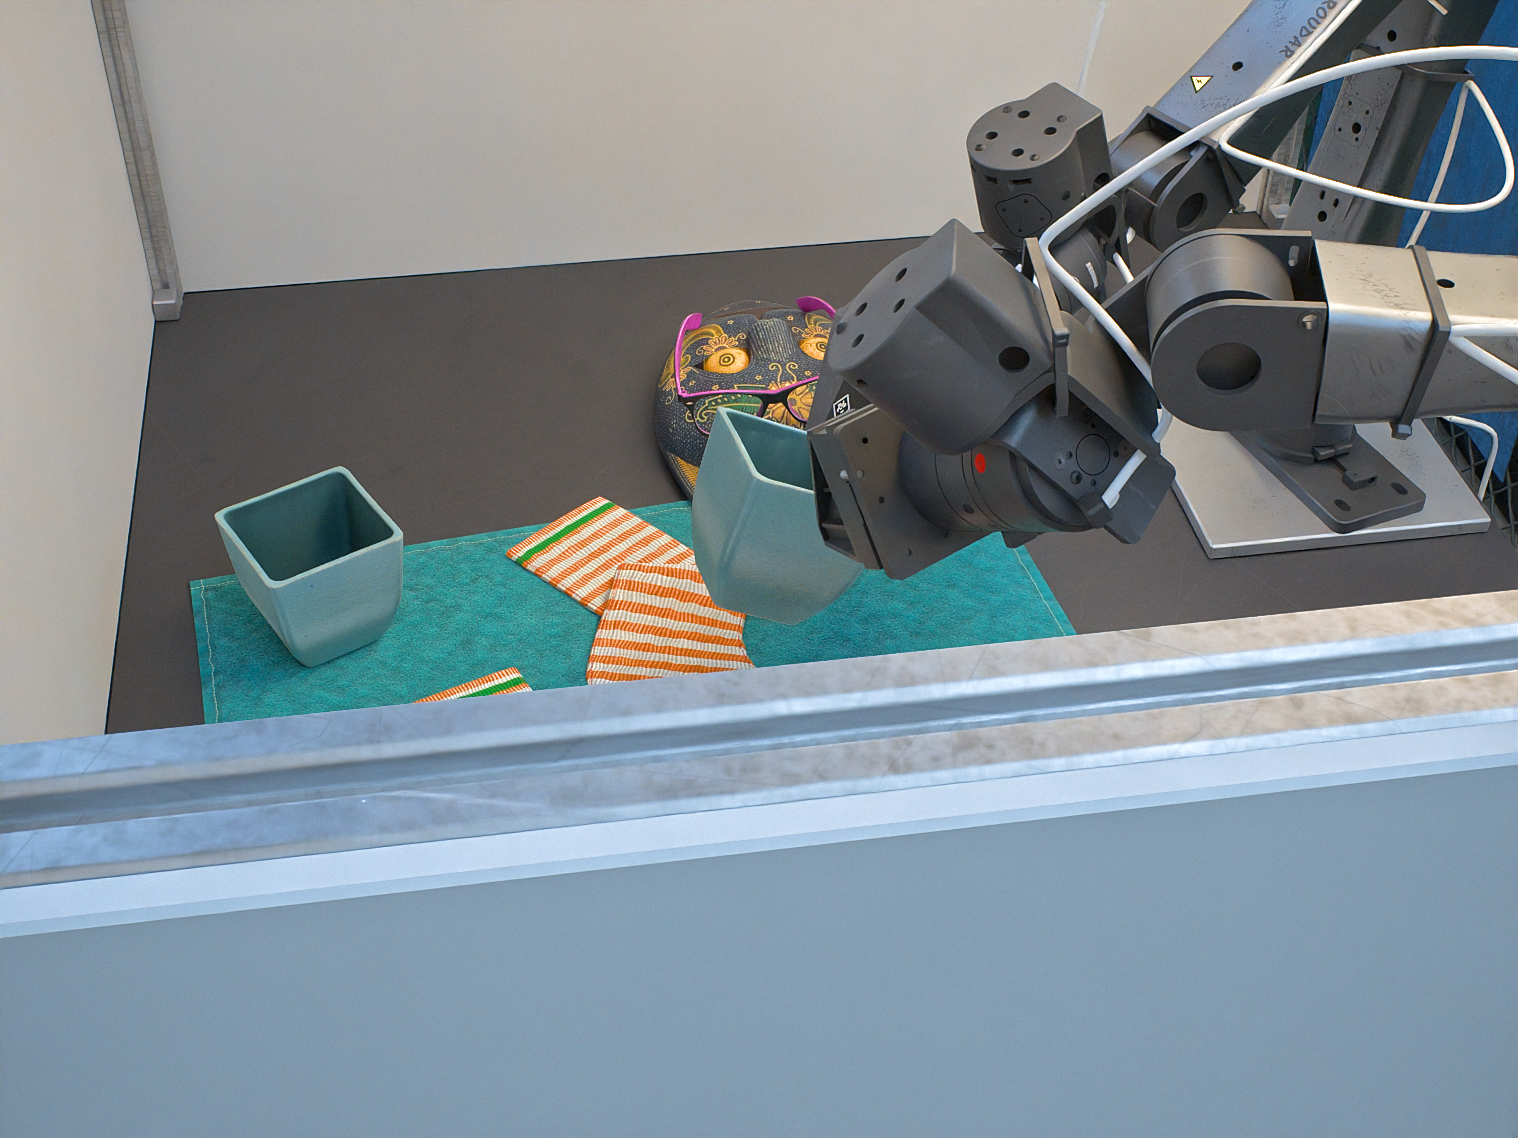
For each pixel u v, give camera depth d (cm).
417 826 19.6
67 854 19.3
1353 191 112.1
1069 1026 22.1
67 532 116.3
